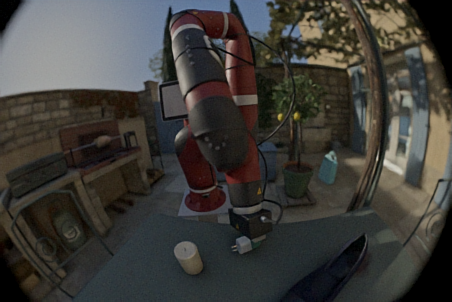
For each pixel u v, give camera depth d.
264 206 1.433
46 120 1.170
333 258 0.138
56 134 0.857
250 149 0.221
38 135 1.003
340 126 2.697
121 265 0.216
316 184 1.602
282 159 2.762
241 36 0.323
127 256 0.251
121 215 1.380
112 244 0.894
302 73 2.671
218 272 0.227
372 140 0.408
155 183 2.304
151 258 0.261
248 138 0.199
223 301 0.152
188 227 0.390
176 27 0.245
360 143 2.116
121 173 1.935
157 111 3.900
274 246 0.275
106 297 0.105
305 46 1.796
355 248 0.134
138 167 1.786
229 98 0.189
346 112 2.551
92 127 1.357
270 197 1.584
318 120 2.800
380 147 0.389
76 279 0.333
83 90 1.937
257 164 0.295
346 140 2.725
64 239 0.557
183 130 0.451
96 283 0.129
